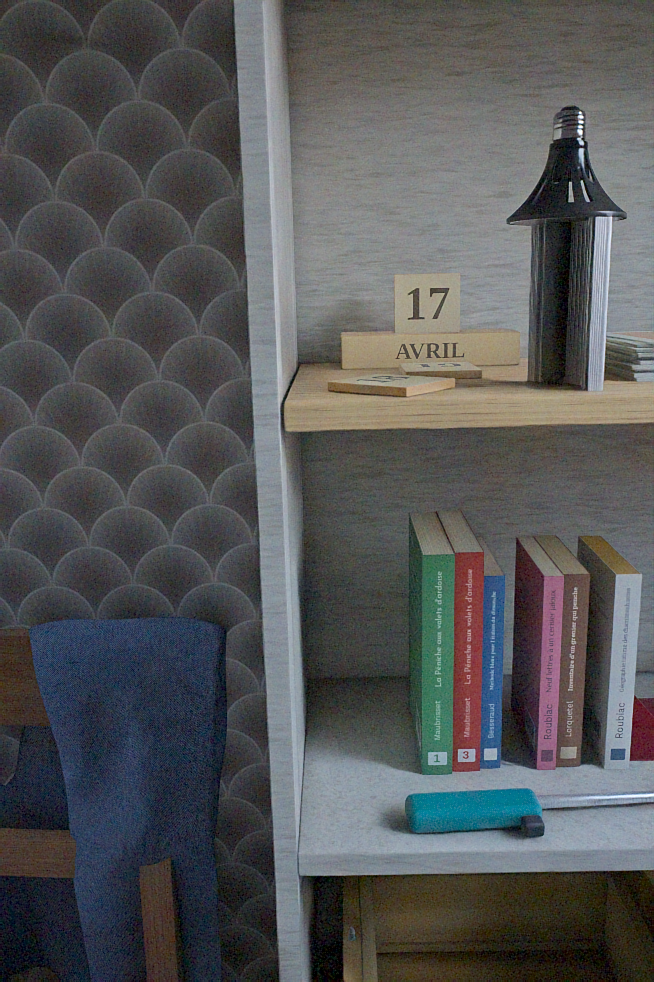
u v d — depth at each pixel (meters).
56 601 0.911
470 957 0.920
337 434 0.838
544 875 0.903
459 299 0.756
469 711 0.709
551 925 0.919
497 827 0.641
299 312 0.810
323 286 0.804
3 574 0.904
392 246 0.794
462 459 0.844
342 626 0.888
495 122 0.768
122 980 0.887
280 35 0.654
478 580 0.681
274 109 0.564
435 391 0.579
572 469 0.846
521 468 0.846
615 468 0.845
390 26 0.749
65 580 0.905
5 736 0.951
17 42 0.777
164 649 0.818
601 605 0.719
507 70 0.757
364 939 0.819
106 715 0.810
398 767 0.731
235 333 0.841
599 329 0.552
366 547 0.867
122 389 0.855
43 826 0.898
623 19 0.746
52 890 0.910
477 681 0.702
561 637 0.697
